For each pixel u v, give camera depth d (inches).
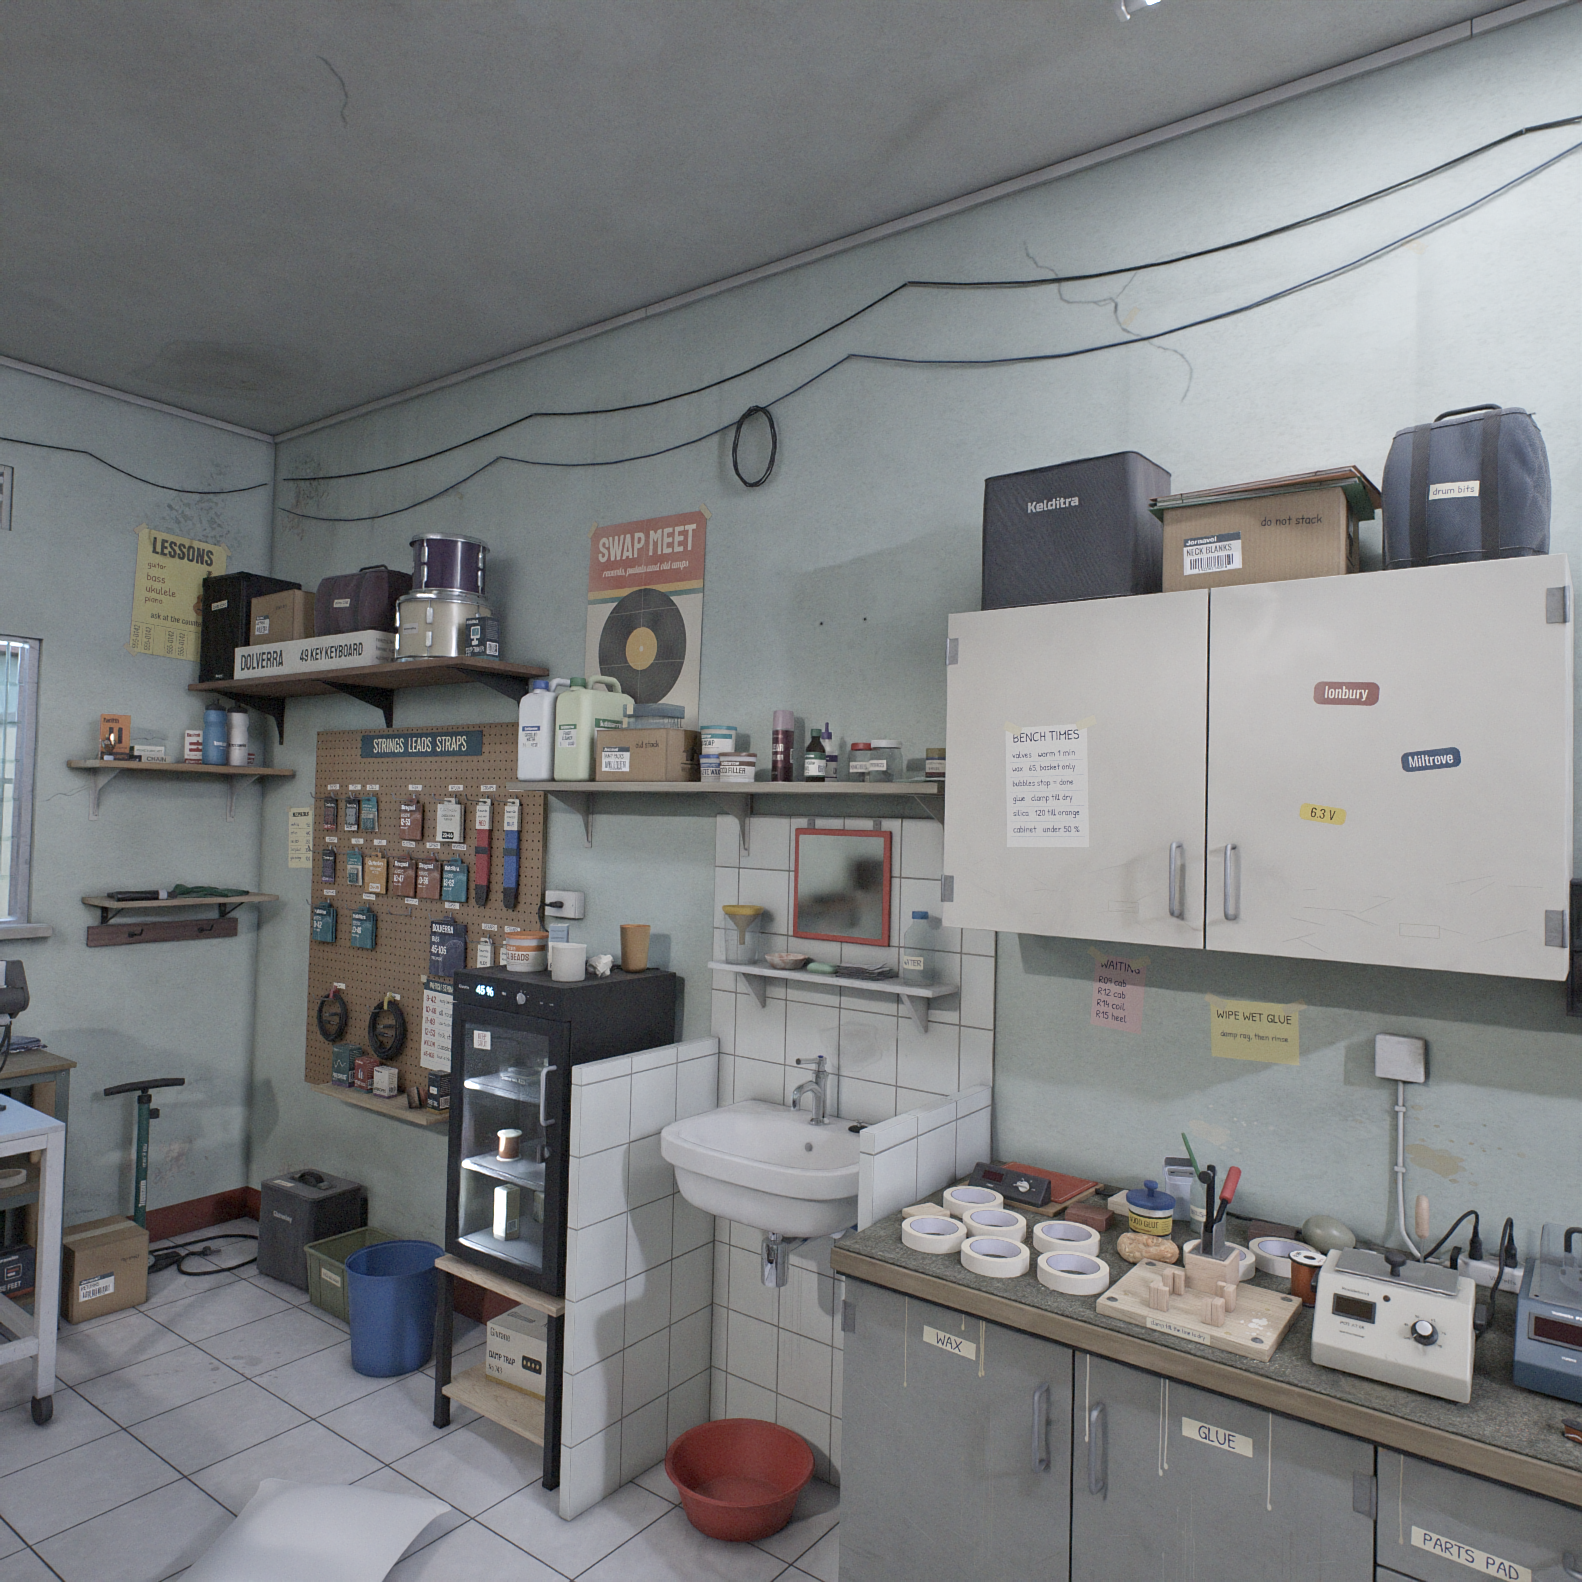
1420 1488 53.07
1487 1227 70.65
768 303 108.44
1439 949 62.19
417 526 141.25
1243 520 71.11
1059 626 76.30
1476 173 73.16
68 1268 126.35
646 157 90.91
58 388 140.15
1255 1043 79.27
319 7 74.70
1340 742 65.58
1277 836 67.46
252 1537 81.22
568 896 120.12
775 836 105.13
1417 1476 53.16
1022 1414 65.11
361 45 78.34
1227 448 82.00
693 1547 89.89
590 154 90.68
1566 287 70.00
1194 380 83.62
